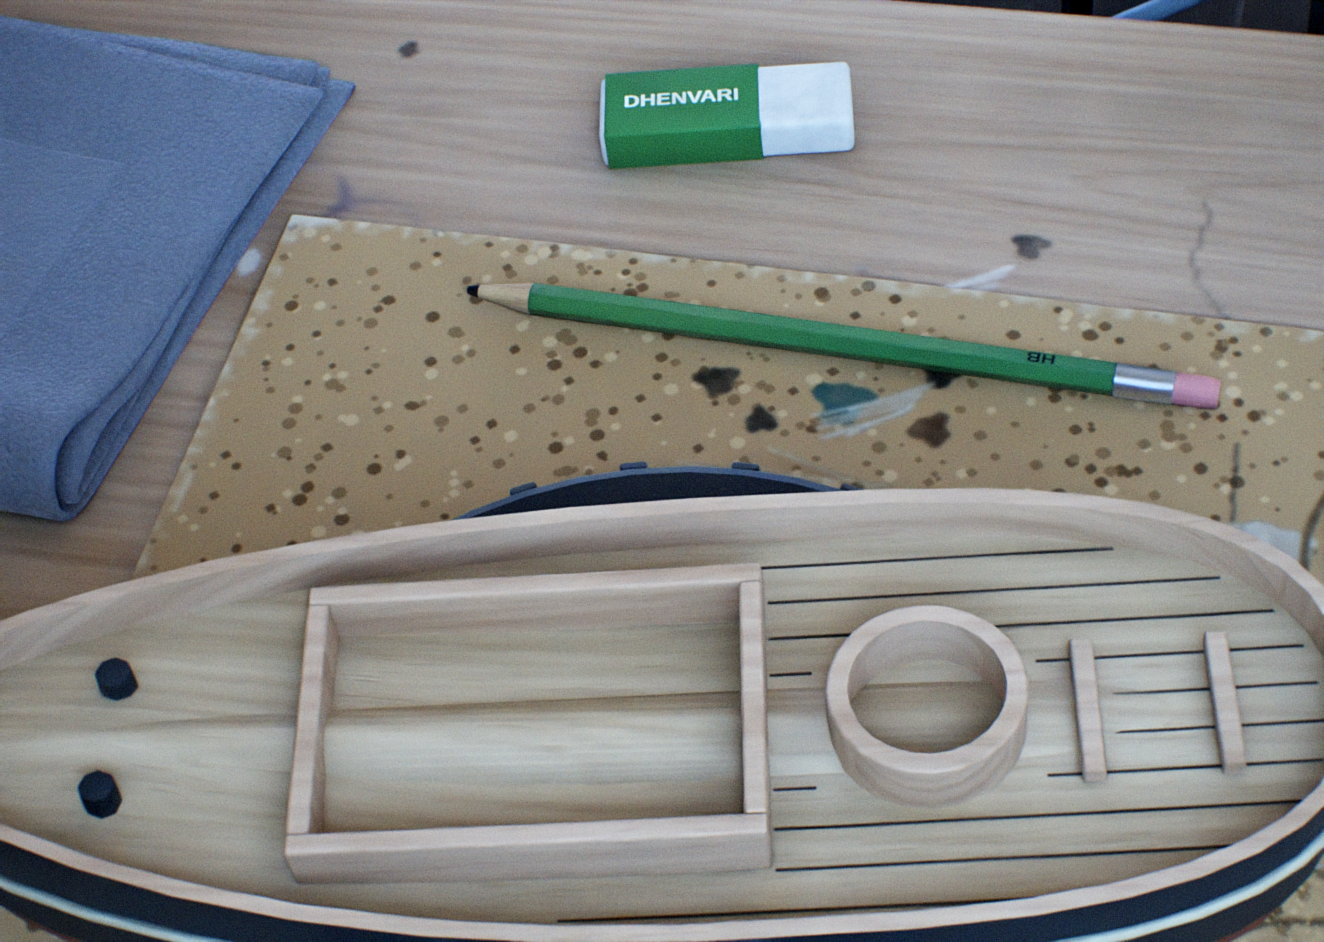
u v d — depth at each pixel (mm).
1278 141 625
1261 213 611
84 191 639
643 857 436
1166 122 632
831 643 468
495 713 459
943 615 455
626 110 634
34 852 437
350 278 619
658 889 440
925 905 433
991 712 454
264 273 627
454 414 590
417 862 438
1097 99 639
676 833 431
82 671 470
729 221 624
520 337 603
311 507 577
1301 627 461
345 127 656
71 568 576
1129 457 565
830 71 636
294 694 466
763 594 470
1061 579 472
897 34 660
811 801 448
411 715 459
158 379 606
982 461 568
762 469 572
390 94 663
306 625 465
